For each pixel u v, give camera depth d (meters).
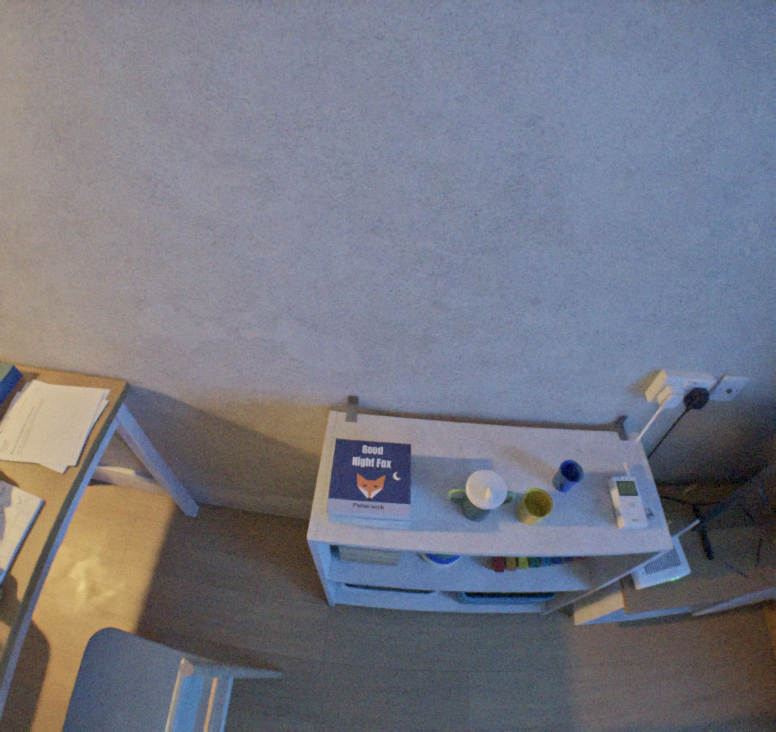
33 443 0.777
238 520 1.423
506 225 0.573
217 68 0.439
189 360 0.864
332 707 1.001
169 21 0.392
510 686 1.043
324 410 0.950
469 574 0.961
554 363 0.771
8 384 0.870
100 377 0.954
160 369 0.899
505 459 0.827
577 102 0.432
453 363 0.796
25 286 0.738
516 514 0.740
